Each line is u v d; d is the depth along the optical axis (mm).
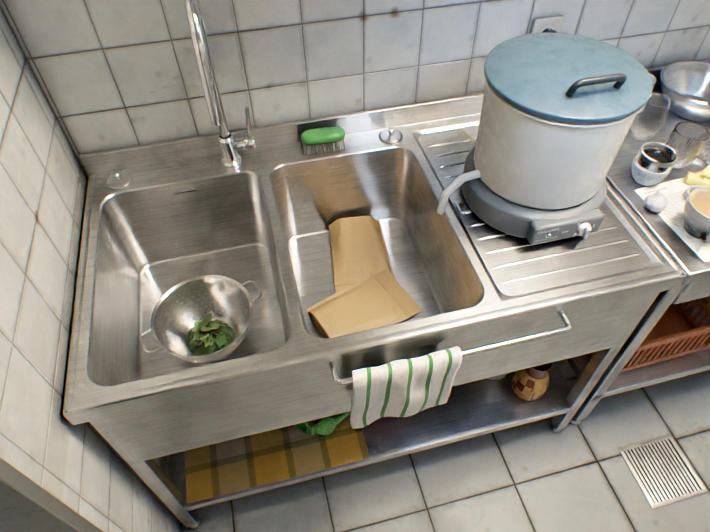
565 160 1066
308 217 1572
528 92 1022
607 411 1900
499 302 1122
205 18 1193
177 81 1285
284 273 1177
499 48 1139
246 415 1155
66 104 1258
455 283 1304
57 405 983
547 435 1844
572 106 993
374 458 1597
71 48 1169
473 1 1320
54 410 967
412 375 1064
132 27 1168
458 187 1362
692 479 1740
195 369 1025
